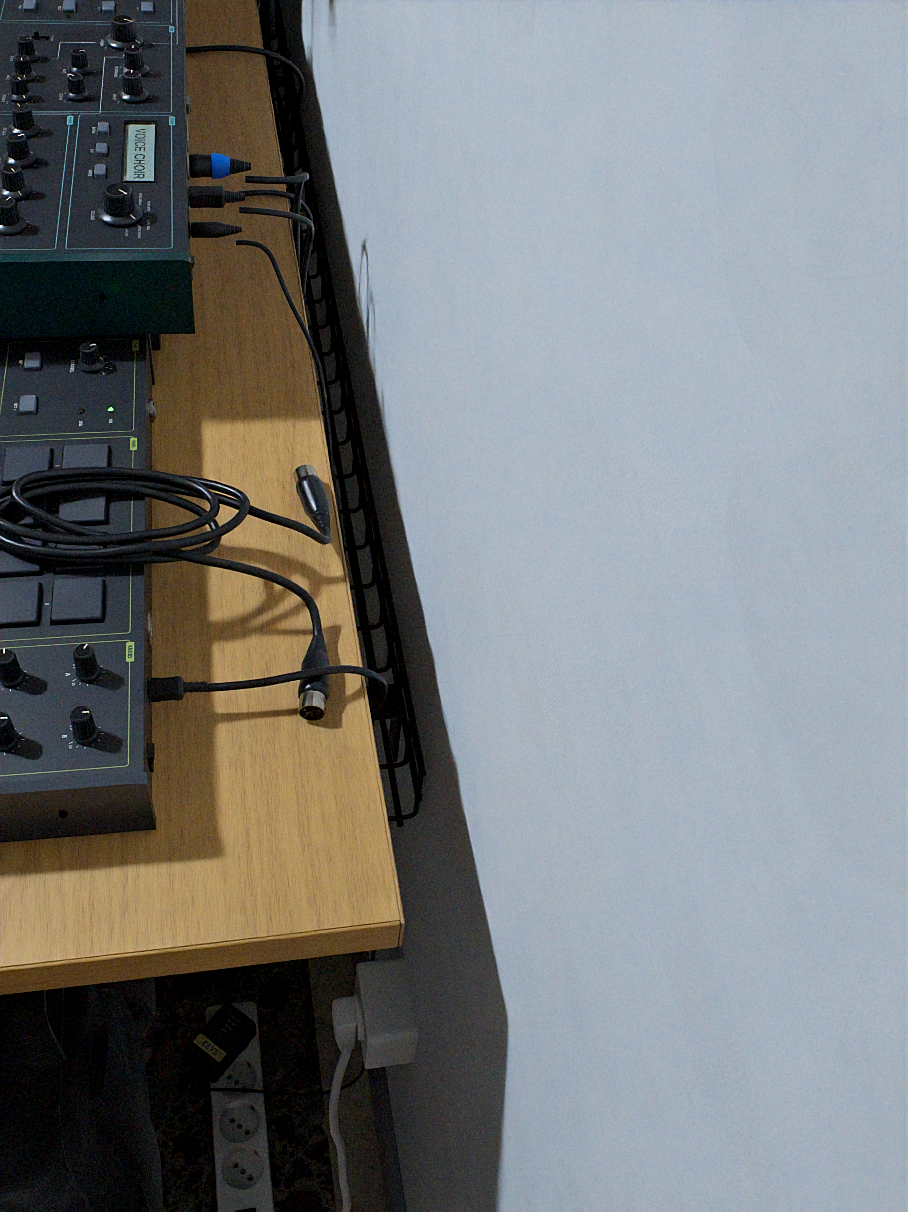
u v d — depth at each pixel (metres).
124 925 0.502
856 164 0.208
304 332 0.757
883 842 0.217
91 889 0.511
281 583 0.594
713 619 0.287
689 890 0.316
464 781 0.622
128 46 0.777
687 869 0.316
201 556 0.582
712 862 0.299
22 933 0.495
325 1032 1.226
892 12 0.193
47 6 0.838
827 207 0.219
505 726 0.518
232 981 1.252
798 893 0.253
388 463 0.809
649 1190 0.366
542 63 0.389
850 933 0.231
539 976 0.490
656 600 0.324
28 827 0.513
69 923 0.500
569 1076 0.454
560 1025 0.462
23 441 0.628
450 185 0.546
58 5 0.841
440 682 0.672
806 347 0.232
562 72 0.369
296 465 0.694
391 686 0.842
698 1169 0.323
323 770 0.562
